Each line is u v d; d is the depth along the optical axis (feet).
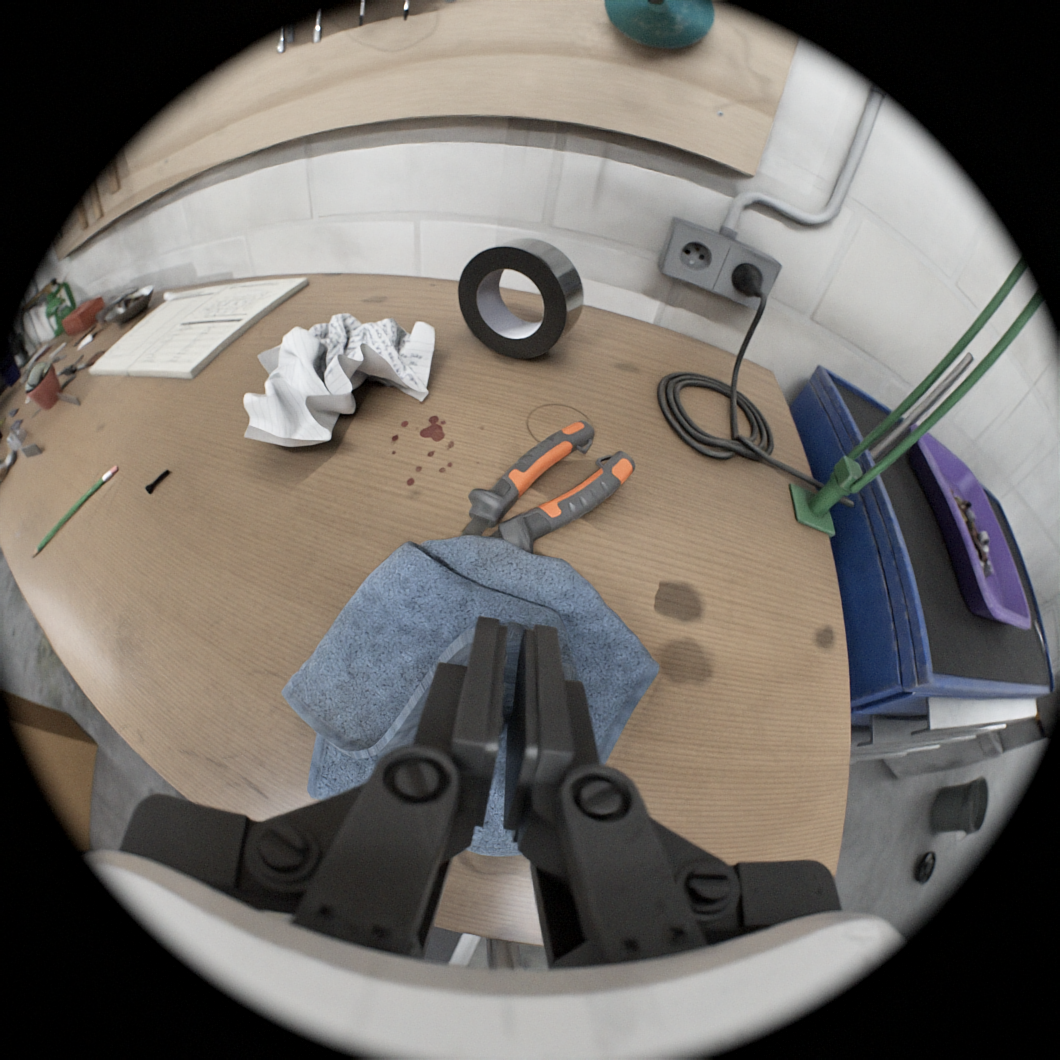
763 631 0.806
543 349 1.175
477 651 0.230
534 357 1.279
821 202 0.850
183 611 0.630
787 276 1.196
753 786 0.599
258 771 0.501
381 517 0.847
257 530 0.777
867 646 0.827
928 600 0.722
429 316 1.384
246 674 0.599
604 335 1.451
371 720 0.555
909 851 2.148
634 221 1.234
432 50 0.586
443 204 1.311
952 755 2.017
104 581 0.598
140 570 0.648
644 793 0.590
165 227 1.246
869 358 1.312
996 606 0.593
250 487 0.839
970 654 0.630
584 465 1.015
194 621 0.626
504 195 1.246
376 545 0.806
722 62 0.471
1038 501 1.144
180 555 0.699
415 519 0.856
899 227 0.733
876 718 0.846
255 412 0.838
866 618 0.867
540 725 0.178
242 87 0.530
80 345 1.233
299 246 1.523
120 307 1.313
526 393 1.155
